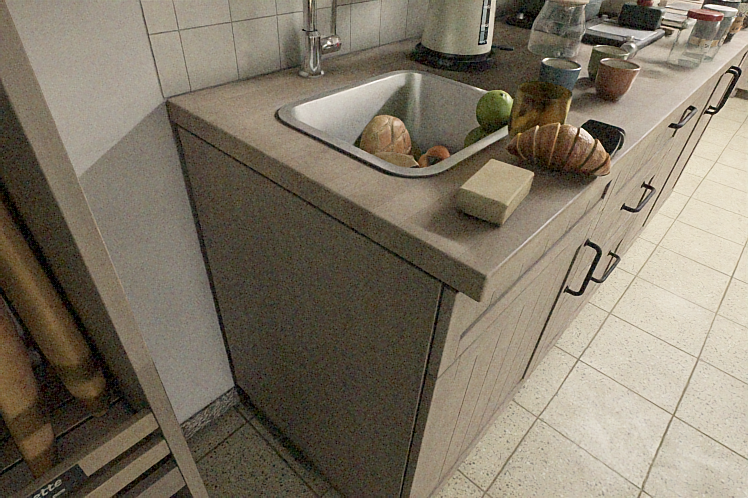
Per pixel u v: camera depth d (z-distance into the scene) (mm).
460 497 1153
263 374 1066
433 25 950
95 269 414
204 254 991
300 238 666
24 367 592
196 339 1094
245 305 944
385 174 604
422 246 494
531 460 1238
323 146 659
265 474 1172
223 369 1223
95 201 763
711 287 1845
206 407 1235
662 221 2214
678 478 1220
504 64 1028
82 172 727
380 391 709
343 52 1021
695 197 2416
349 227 575
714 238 2123
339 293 660
